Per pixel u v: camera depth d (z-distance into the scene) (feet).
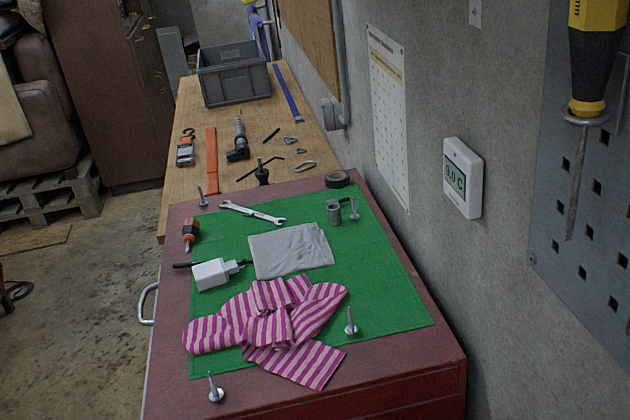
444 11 1.969
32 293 8.756
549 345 1.669
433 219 2.593
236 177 5.246
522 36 1.471
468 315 2.370
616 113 1.070
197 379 2.395
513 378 2.004
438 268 2.672
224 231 3.453
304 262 3.018
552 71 1.285
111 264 9.224
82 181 10.315
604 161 1.156
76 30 9.670
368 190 3.695
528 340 1.814
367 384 2.280
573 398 1.575
